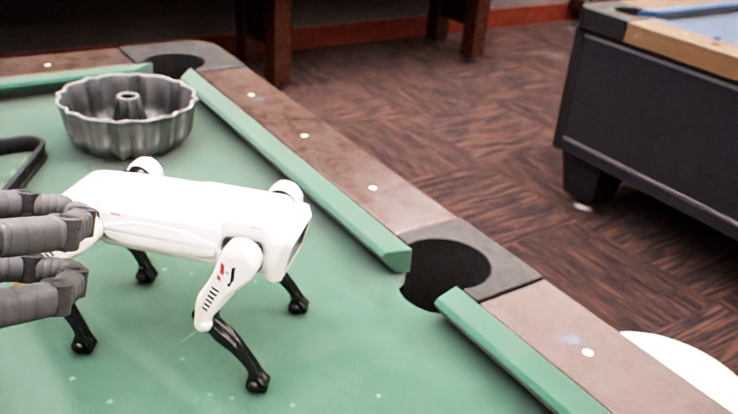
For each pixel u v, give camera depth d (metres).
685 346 1.278
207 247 0.822
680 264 2.694
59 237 0.384
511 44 5.203
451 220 1.176
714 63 2.301
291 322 0.985
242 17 4.091
